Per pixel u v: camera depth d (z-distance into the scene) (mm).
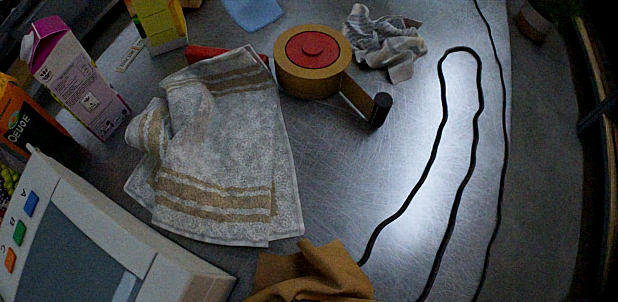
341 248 350
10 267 172
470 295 320
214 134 406
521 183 1194
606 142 959
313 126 418
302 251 315
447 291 325
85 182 330
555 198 1150
